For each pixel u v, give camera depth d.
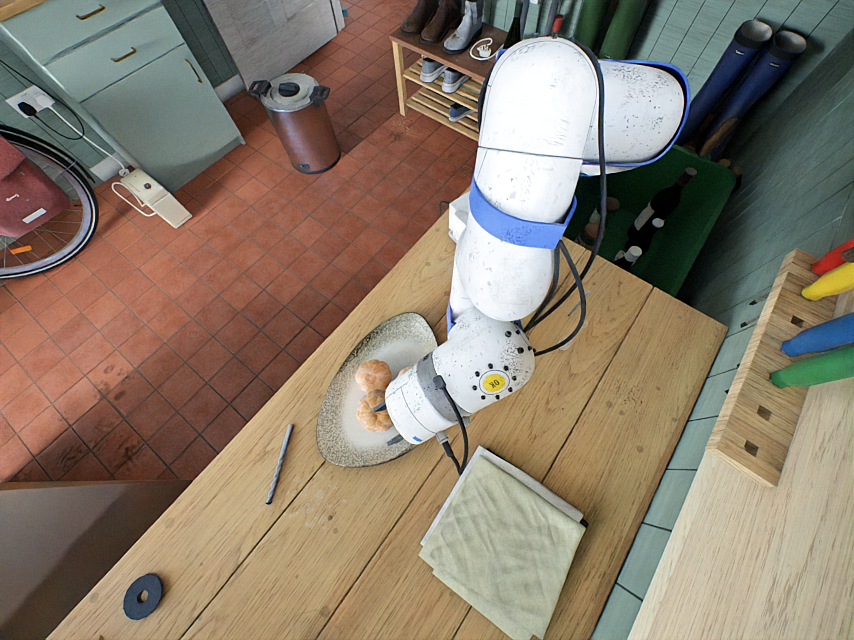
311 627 0.473
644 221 1.168
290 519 0.525
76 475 1.376
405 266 0.706
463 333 0.339
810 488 0.313
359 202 1.929
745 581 0.314
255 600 0.486
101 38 1.387
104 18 1.364
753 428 0.366
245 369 1.545
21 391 1.515
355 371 0.609
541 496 0.521
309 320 1.640
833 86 0.955
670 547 0.422
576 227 1.283
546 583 0.478
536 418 0.582
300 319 1.643
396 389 0.366
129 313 1.664
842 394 0.342
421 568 0.499
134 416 1.467
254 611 0.481
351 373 0.606
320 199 1.941
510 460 0.556
